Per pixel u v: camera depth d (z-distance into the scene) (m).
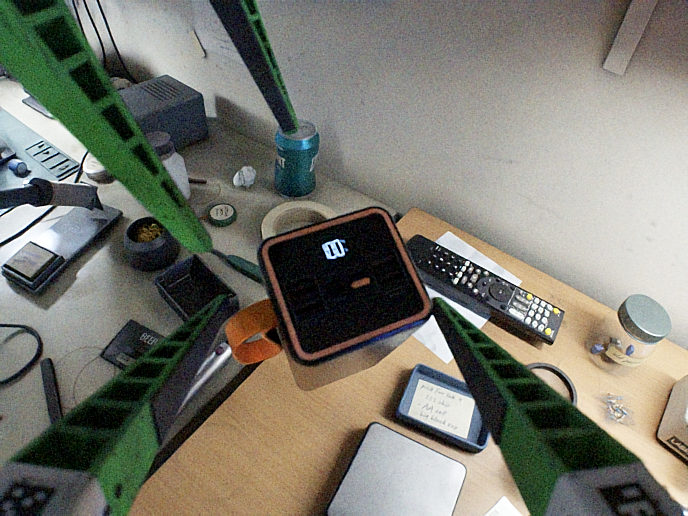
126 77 0.924
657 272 0.465
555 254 0.543
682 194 0.398
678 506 0.068
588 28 0.365
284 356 0.428
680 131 0.366
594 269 0.519
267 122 0.728
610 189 0.447
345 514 0.307
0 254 0.505
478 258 0.553
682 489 0.350
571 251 0.525
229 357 0.427
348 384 0.413
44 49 0.083
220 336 0.459
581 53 0.383
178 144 0.683
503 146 0.498
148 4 0.722
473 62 0.457
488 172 0.533
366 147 0.631
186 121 0.670
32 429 0.359
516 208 0.539
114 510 0.081
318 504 0.332
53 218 0.561
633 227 0.454
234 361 0.440
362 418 0.390
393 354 0.442
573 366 0.447
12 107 0.780
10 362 0.403
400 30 0.485
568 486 0.077
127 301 0.478
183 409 0.397
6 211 0.559
